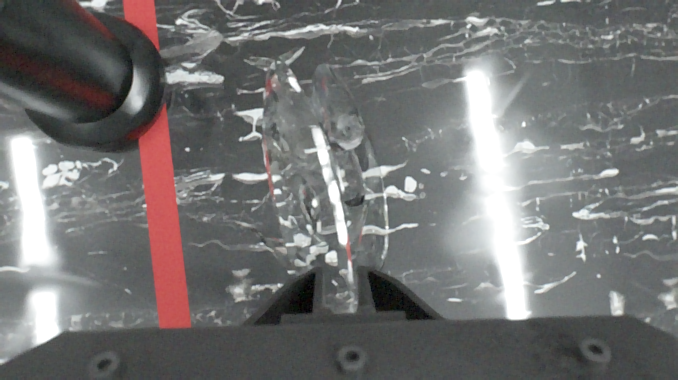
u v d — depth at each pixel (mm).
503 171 278
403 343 75
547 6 286
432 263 272
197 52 270
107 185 263
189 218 265
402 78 278
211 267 264
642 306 279
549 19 286
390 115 276
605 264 279
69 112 217
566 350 73
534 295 275
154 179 264
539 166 280
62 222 260
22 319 255
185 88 269
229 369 71
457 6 283
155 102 252
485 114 280
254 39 273
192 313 262
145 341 76
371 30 278
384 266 270
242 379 69
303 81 274
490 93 281
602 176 282
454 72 280
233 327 78
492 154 279
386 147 275
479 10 283
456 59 281
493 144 279
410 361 72
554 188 280
